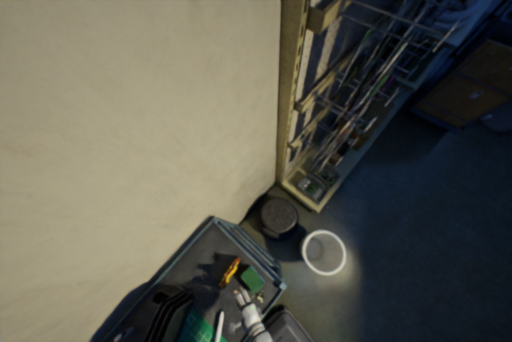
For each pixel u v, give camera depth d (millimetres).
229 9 340
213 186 764
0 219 270
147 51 281
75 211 354
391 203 1684
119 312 827
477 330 1348
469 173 1699
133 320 807
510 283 1415
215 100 459
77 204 348
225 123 552
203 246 877
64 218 346
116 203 420
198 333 765
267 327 1328
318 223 1693
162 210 583
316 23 432
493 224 1550
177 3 272
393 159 1812
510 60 1142
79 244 412
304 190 1527
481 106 1421
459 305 1403
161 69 313
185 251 871
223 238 879
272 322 1335
